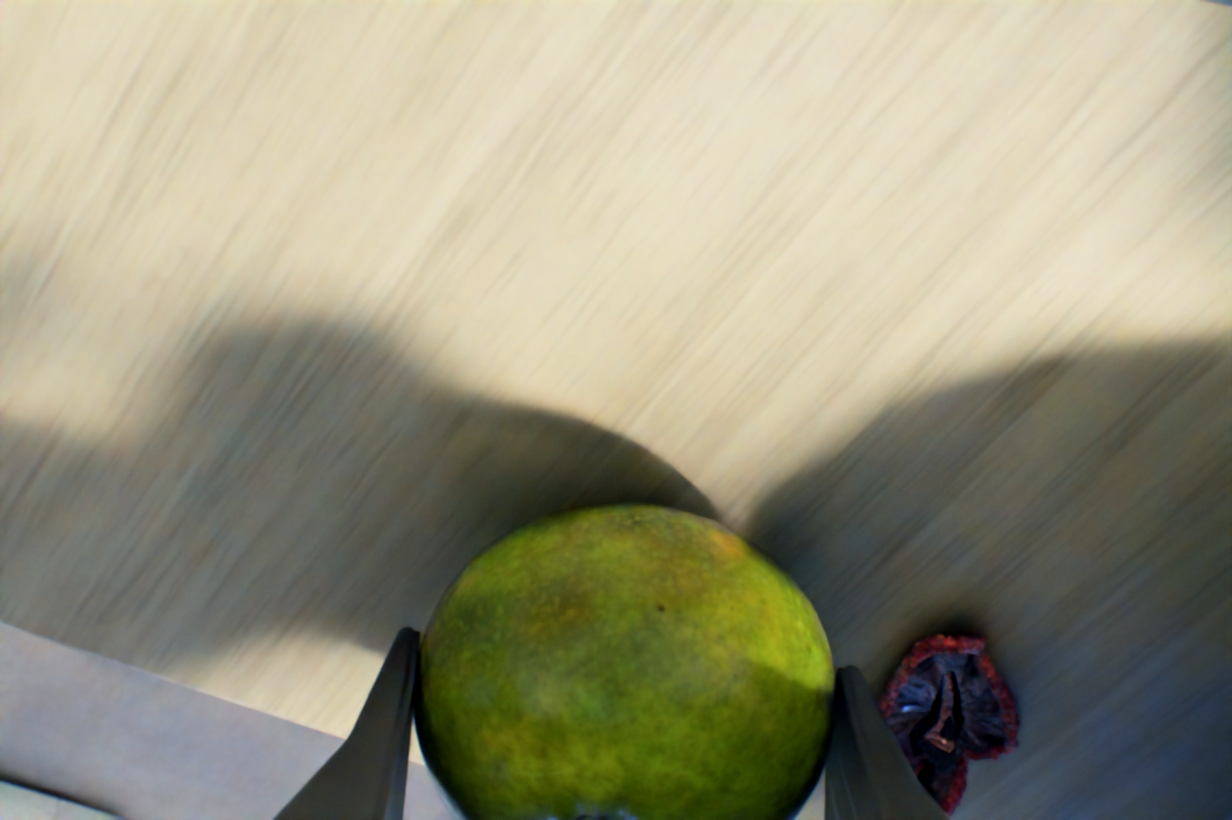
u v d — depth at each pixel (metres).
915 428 0.287
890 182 0.256
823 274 0.267
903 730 0.332
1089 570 0.310
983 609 0.316
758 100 0.247
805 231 0.262
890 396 0.283
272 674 0.324
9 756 1.594
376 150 0.251
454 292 0.268
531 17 0.238
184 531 0.300
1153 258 0.266
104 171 0.253
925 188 0.257
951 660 0.320
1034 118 0.250
